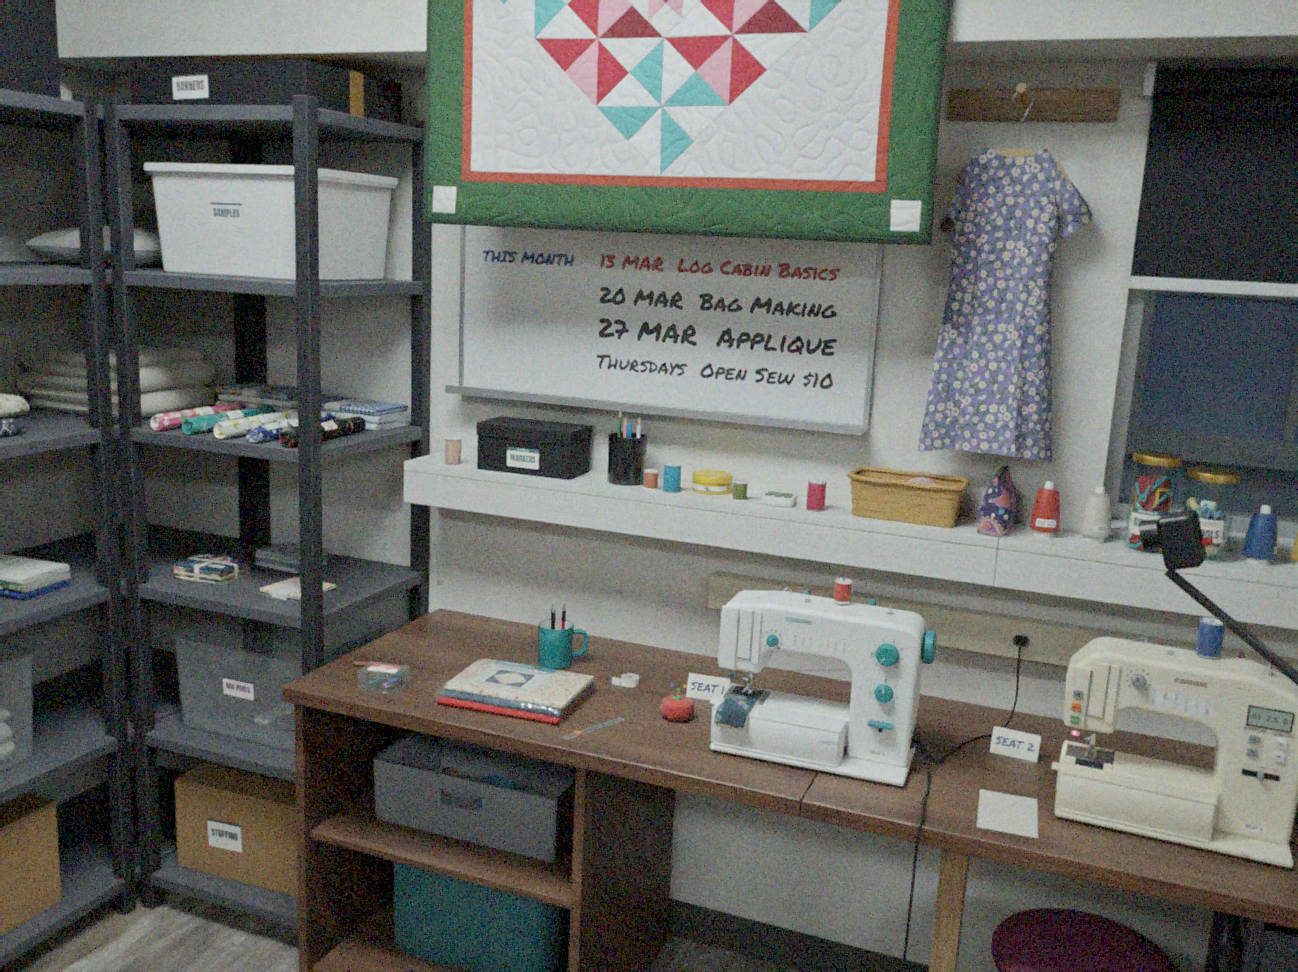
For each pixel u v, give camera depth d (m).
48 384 2.848
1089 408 2.363
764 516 2.483
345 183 2.613
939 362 2.368
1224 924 2.256
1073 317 2.344
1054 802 2.100
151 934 2.851
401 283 2.759
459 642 2.783
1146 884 1.865
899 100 2.133
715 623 2.756
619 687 2.548
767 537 2.489
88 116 2.533
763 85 2.206
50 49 2.487
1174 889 1.850
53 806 2.743
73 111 2.498
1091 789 2.006
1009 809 2.063
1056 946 2.135
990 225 2.265
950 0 2.072
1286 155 2.146
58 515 3.142
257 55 2.679
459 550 2.987
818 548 2.451
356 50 2.562
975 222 2.293
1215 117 2.179
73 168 3.055
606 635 2.871
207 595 2.726
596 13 2.311
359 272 2.719
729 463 2.672
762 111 2.216
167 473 3.308
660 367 2.679
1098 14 2.011
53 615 2.606
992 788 2.144
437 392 2.929
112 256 2.626
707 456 2.689
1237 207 2.188
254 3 2.638
